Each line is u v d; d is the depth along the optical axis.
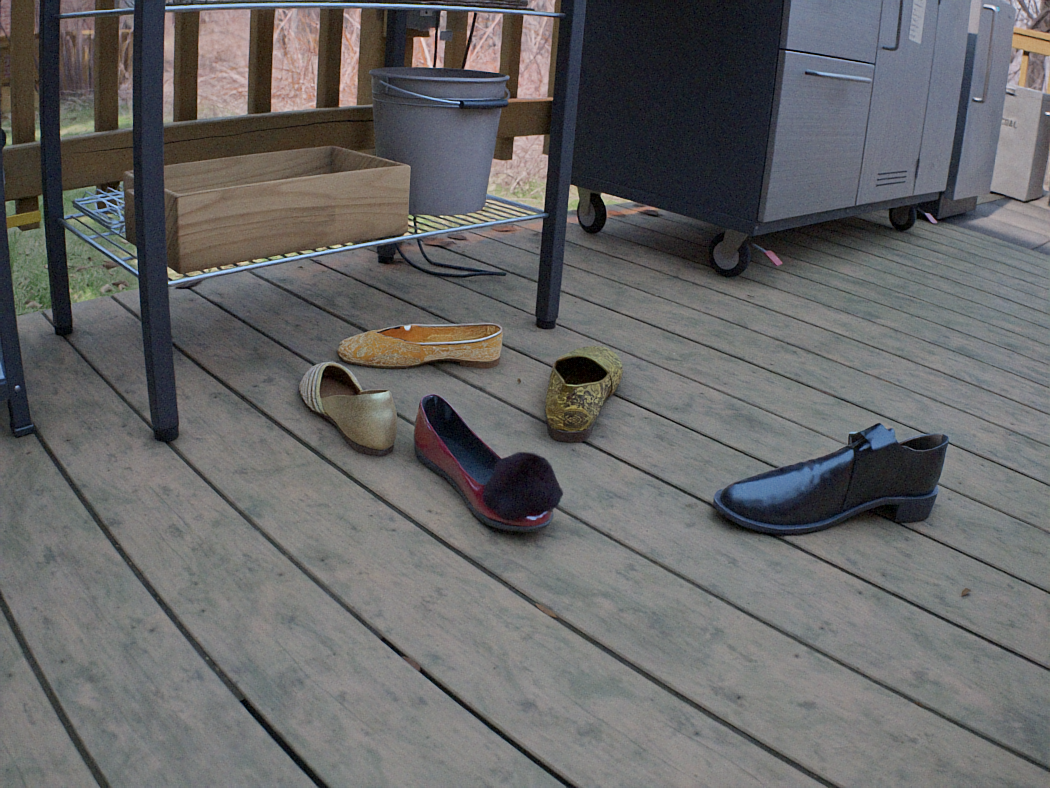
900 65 2.039
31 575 0.781
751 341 1.561
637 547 0.942
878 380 1.441
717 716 0.710
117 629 0.732
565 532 0.959
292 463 1.046
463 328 1.399
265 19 1.543
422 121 1.305
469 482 0.978
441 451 1.026
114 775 0.576
